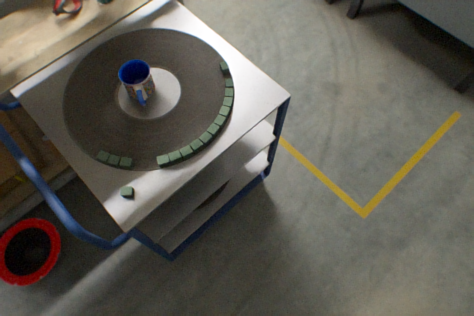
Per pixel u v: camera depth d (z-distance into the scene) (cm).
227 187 147.0
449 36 217.9
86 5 123.0
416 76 205.7
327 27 222.4
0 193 155.7
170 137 98.2
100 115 101.5
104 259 164.6
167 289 158.7
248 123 100.0
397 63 209.8
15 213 157.1
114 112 101.8
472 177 179.0
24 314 155.3
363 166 182.4
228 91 101.5
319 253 164.4
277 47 216.2
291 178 180.2
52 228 155.3
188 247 166.4
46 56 113.8
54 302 157.1
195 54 110.3
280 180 179.8
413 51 213.4
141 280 160.5
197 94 104.0
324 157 184.8
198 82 105.8
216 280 160.0
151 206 90.2
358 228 169.0
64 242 168.2
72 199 177.2
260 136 127.5
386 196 175.5
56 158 166.3
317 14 227.1
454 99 198.7
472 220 169.8
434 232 167.7
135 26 116.0
